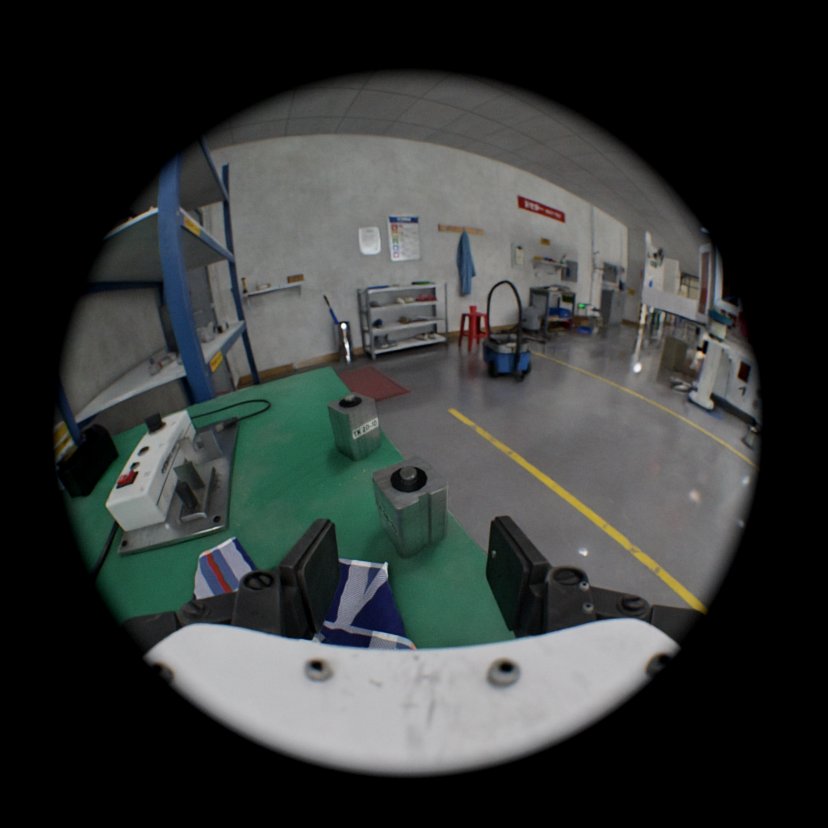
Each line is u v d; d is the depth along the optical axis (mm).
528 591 66
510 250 3775
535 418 1862
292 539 180
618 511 1048
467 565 157
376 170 2432
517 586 70
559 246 4170
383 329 3158
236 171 1750
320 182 2263
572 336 4161
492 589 94
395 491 150
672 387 2237
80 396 366
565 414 1882
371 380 2648
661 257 4661
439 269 3450
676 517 906
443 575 152
